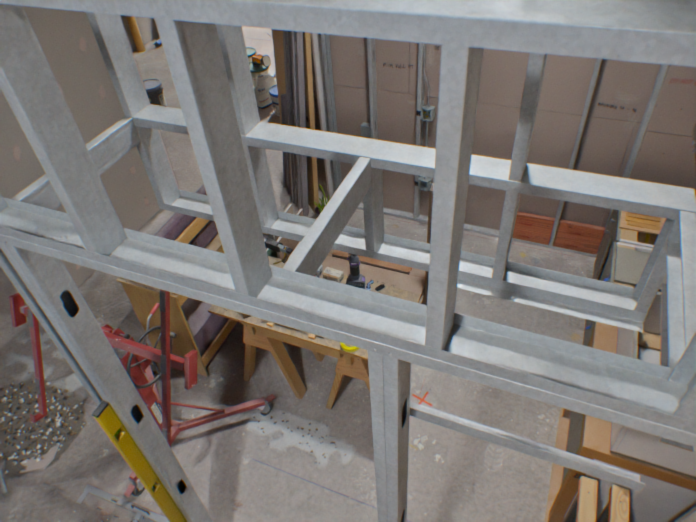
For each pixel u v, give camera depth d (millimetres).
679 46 514
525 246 4730
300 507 3207
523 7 580
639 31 519
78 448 3592
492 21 565
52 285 1512
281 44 4760
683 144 3681
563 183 1349
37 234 1341
